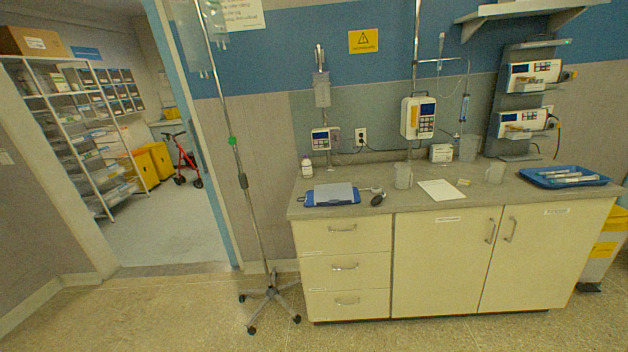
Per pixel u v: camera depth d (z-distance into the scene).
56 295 2.015
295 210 1.163
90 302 1.916
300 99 1.483
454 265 1.283
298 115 1.524
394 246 1.231
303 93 1.469
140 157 3.652
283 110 1.515
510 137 1.349
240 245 1.966
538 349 1.339
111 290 2.012
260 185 1.737
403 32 1.338
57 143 2.690
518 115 1.361
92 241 2.017
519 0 1.127
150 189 3.821
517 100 1.395
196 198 3.463
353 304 1.410
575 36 1.346
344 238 1.208
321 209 1.151
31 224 1.879
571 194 1.091
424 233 1.195
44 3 2.860
